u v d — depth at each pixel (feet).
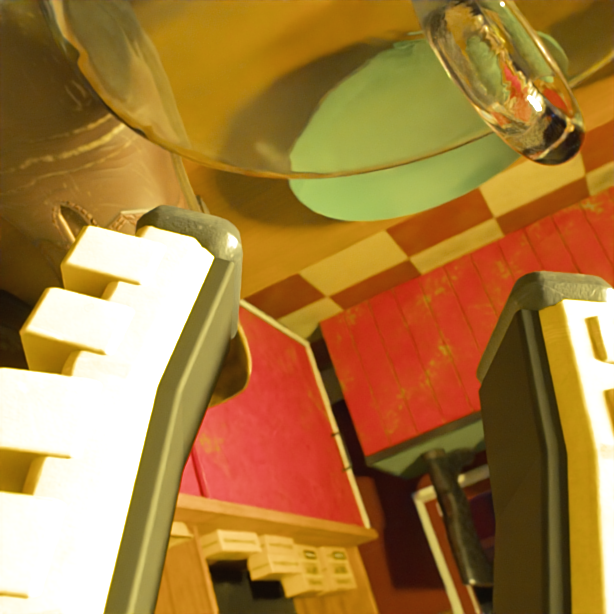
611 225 8.727
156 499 0.271
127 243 0.332
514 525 0.313
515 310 0.347
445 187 1.652
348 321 9.597
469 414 8.668
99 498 0.263
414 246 8.756
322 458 8.257
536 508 0.289
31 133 1.007
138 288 0.320
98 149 1.065
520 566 0.294
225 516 5.766
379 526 10.239
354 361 9.421
